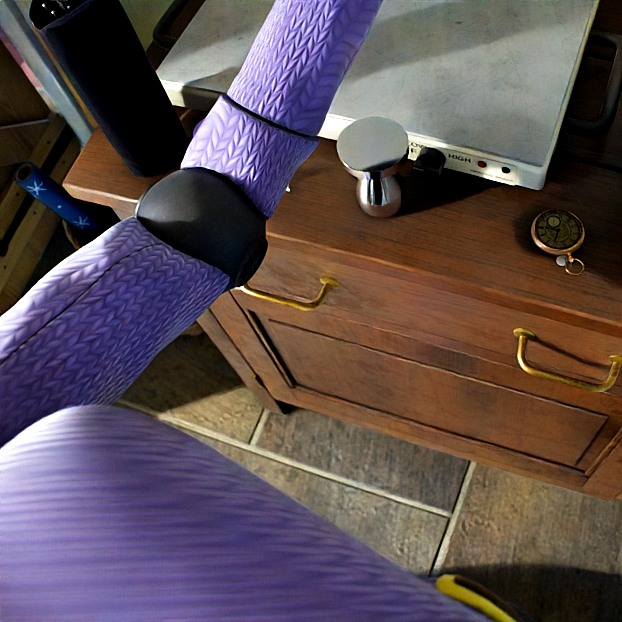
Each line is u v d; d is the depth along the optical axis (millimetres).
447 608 235
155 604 218
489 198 632
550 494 1294
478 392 911
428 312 733
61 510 239
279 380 1203
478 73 637
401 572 251
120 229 448
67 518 237
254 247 483
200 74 691
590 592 1207
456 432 1133
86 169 723
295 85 462
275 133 468
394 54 662
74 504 240
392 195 612
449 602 243
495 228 618
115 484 246
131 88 604
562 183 627
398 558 1289
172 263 439
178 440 275
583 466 1057
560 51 635
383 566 247
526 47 643
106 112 609
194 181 471
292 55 454
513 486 1312
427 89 637
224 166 477
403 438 1264
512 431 1010
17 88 1475
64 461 254
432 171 619
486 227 620
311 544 241
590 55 688
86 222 1271
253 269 513
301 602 220
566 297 581
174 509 240
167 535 233
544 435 974
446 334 768
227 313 977
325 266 723
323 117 489
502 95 622
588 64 681
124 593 220
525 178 603
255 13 718
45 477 249
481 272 602
